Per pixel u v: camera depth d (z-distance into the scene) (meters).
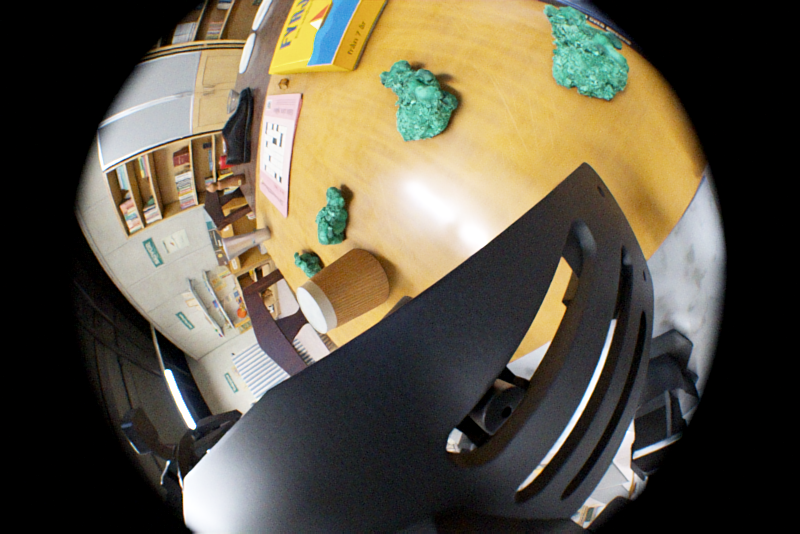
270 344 0.495
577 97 0.072
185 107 0.560
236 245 0.455
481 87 0.120
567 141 0.100
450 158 0.173
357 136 0.224
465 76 0.121
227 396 2.763
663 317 0.087
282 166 0.352
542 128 0.109
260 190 0.500
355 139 0.228
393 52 0.139
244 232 2.449
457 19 0.082
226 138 0.394
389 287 0.301
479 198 0.174
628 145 0.059
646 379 0.087
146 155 0.486
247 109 0.383
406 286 0.279
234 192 0.740
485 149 0.149
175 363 2.341
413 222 0.231
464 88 0.129
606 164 0.084
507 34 0.071
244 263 2.452
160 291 1.451
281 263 0.575
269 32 0.215
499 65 0.097
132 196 0.527
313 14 0.105
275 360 0.474
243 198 1.822
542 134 0.111
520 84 0.098
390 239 0.263
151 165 0.626
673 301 0.072
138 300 1.071
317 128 0.259
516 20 0.054
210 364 2.966
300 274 0.500
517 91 0.104
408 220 0.234
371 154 0.225
